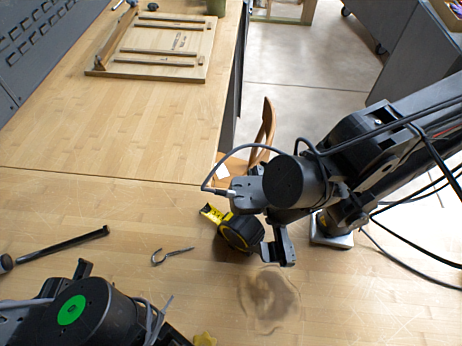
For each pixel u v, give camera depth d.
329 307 0.459
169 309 0.447
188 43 0.908
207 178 0.318
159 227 0.532
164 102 0.754
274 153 1.916
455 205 1.718
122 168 0.614
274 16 3.085
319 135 2.041
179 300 0.456
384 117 0.311
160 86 0.795
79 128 0.681
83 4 0.935
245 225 0.460
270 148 0.338
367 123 0.296
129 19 0.942
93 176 0.598
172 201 0.568
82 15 0.935
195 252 0.506
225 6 1.042
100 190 0.577
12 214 0.535
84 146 0.647
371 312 0.457
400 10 2.277
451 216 0.574
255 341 0.425
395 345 0.430
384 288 0.481
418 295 0.476
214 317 0.443
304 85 2.403
